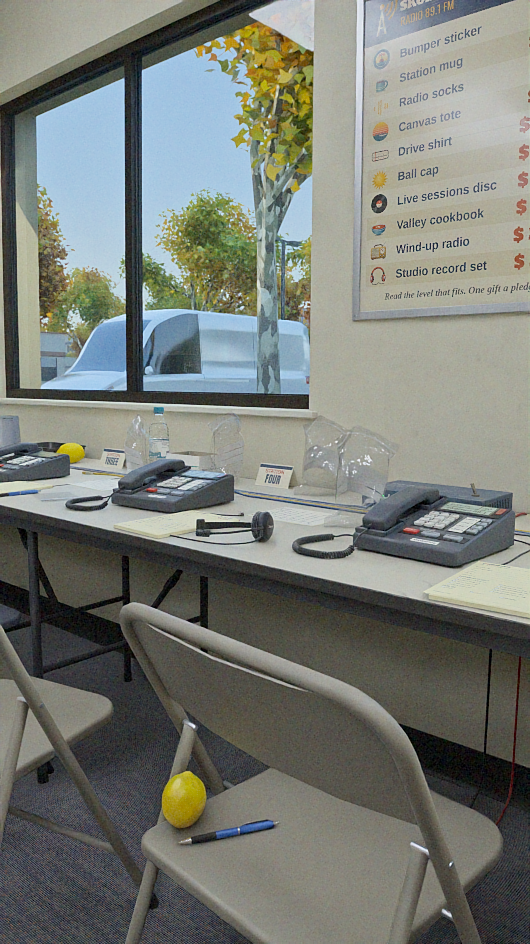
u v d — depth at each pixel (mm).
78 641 2846
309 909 812
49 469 2122
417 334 1813
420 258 1781
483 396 1714
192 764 1934
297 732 745
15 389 3242
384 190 1829
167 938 1309
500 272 1652
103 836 1614
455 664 1824
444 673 1846
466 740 1821
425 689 1887
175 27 2375
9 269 3189
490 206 1652
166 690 1003
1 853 1543
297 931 777
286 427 2118
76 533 1546
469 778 1820
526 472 1661
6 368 3254
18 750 1073
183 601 2484
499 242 1646
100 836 1613
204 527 1391
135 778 1860
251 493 1864
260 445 2190
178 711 1022
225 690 802
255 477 2215
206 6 2276
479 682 1784
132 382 2676
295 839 942
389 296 1848
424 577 1089
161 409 2264
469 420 1743
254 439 2204
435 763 1882
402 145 1784
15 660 1022
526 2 1550
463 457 1761
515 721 1695
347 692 656
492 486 1719
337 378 1985
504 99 1606
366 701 648
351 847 925
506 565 1162
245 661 746
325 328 1996
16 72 2883
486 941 1302
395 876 868
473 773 1812
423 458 1833
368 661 1999
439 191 1731
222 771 1901
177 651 843
